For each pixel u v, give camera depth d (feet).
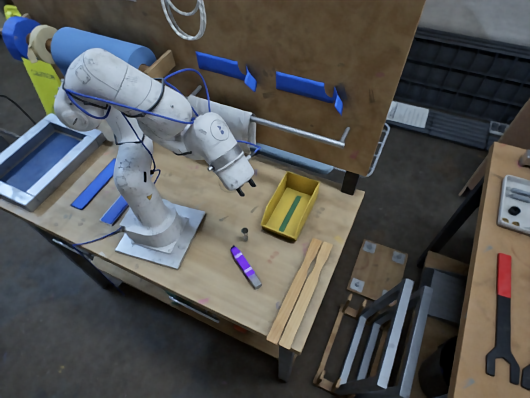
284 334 2.608
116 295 6.059
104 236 3.253
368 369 5.216
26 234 6.866
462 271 5.351
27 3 3.359
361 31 2.153
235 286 2.932
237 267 3.032
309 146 3.149
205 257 3.101
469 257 6.190
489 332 2.758
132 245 3.168
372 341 5.244
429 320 4.949
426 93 8.452
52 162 3.852
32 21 3.251
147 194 2.631
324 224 3.247
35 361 5.481
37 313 5.930
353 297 5.862
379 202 6.955
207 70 2.981
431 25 7.733
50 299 6.066
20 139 3.905
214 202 3.447
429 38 7.541
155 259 3.076
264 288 2.911
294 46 2.438
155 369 5.341
